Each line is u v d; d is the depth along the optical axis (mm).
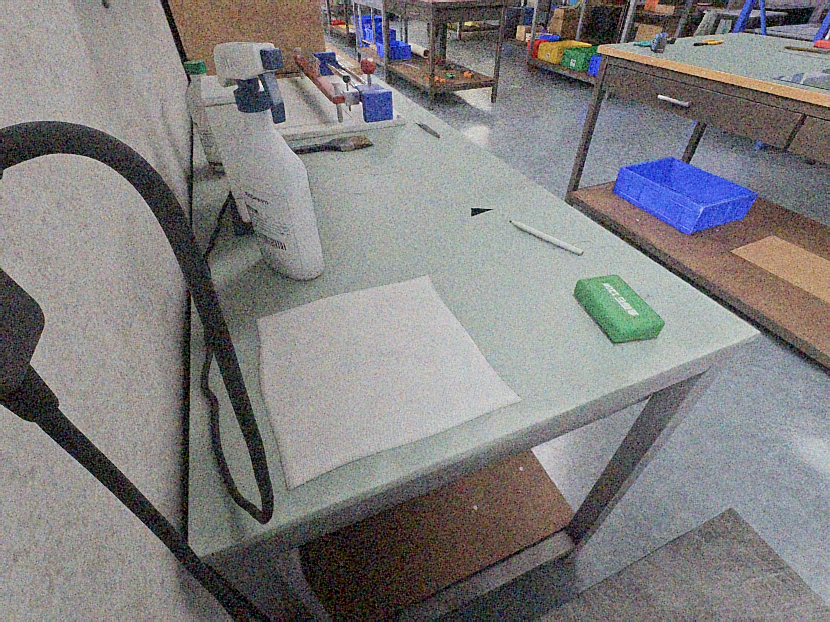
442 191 748
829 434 1250
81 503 212
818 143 1212
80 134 82
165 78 885
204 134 766
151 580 259
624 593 427
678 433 1257
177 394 403
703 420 1291
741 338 458
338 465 347
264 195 466
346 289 531
